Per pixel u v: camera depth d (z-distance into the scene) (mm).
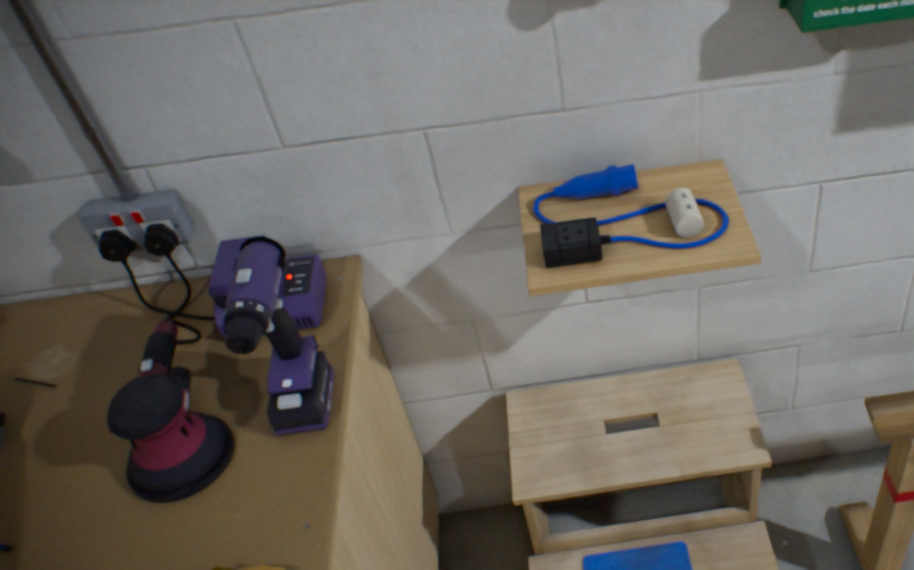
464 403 1878
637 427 2015
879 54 1406
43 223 1428
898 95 1465
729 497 2033
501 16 1280
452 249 1576
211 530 1160
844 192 1599
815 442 2149
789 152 1520
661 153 1487
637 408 1777
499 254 1598
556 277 1322
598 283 1319
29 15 1178
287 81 1309
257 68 1289
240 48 1264
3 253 1459
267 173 1416
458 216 1526
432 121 1388
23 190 1381
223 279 1336
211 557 1130
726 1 1308
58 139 1328
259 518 1168
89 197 1405
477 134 1415
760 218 1617
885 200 1625
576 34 1315
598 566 1774
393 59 1306
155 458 1181
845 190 1596
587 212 1430
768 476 2165
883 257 1729
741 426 1725
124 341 1436
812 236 1666
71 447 1281
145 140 1347
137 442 1167
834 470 2163
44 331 1468
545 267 1340
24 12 1171
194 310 1477
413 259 1581
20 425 1320
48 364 1410
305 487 1198
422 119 1383
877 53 1404
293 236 1511
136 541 1156
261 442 1261
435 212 1513
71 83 1260
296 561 1117
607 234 1386
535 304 1698
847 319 1845
